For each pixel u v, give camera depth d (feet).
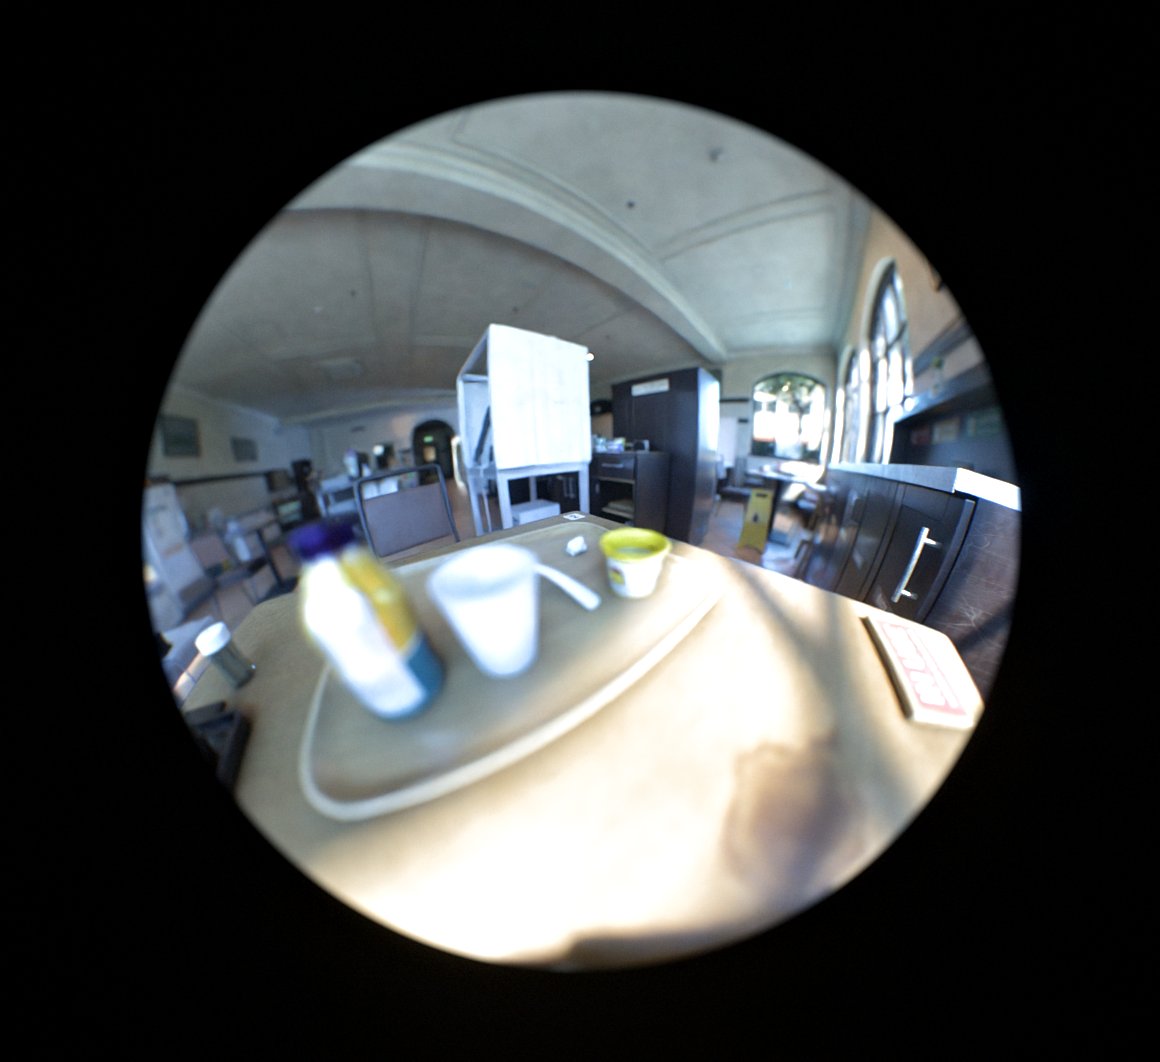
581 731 0.349
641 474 4.831
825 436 8.350
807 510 5.290
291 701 0.231
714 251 3.541
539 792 0.234
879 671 0.256
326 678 0.304
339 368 7.344
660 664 0.495
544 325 9.468
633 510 5.359
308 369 5.869
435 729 0.309
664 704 0.390
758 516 5.670
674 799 0.207
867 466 1.213
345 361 7.019
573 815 0.199
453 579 0.489
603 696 0.376
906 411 1.252
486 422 4.744
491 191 1.609
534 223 2.771
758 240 2.492
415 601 0.713
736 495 7.212
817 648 0.414
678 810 0.188
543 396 3.690
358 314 4.466
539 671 0.480
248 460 5.663
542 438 3.951
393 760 0.223
